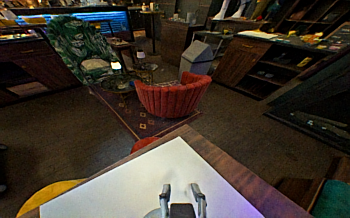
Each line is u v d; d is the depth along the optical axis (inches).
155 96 37.20
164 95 35.22
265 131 55.21
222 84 82.44
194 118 60.64
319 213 22.77
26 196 36.81
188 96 36.31
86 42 64.03
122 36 148.50
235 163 18.46
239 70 65.85
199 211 4.72
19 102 68.86
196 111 64.36
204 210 4.87
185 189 15.48
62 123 57.97
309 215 14.10
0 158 45.35
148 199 14.69
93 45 65.98
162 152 19.14
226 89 80.18
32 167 43.04
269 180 40.43
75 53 65.02
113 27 139.84
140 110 64.68
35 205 22.87
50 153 46.90
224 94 76.05
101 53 70.46
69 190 15.77
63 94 75.05
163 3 124.12
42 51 55.05
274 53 62.11
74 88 79.99
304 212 14.29
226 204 14.38
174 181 16.14
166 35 89.95
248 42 54.59
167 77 91.64
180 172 16.98
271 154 47.13
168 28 84.37
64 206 14.16
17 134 53.23
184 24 73.44
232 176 17.12
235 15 101.20
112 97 72.85
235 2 99.72
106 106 66.90
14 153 46.82
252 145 49.95
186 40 80.72
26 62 55.12
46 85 67.68
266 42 49.82
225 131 55.08
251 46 54.25
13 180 39.98
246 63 61.01
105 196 14.89
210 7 97.38
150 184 15.87
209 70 87.44
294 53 56.83
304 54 54.70
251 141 51.34
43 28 102.35
